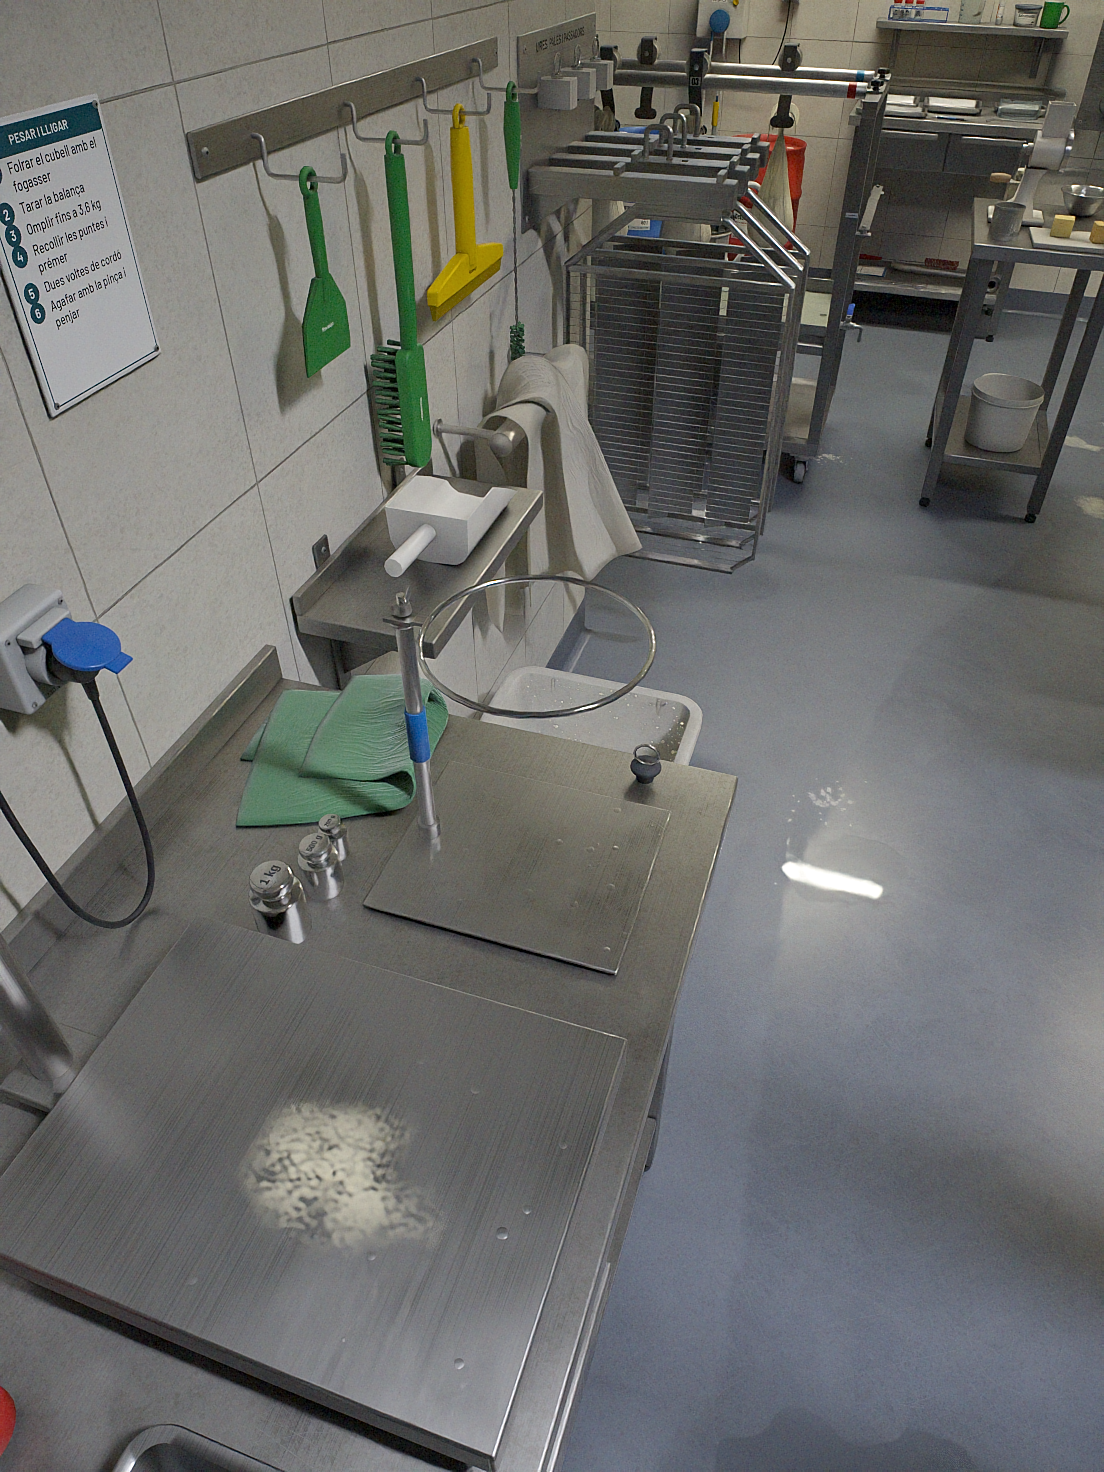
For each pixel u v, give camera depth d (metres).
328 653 1.394
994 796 2.332
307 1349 0.617
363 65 1.161
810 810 2.300
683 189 1.646
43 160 0.754
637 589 3.007
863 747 2.465
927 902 2.093
